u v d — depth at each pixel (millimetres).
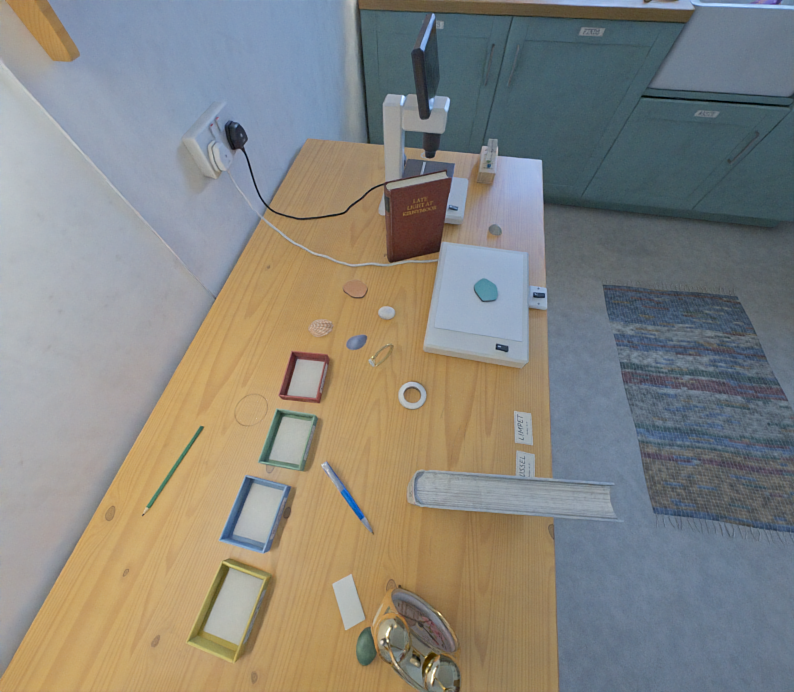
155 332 617
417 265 771
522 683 421
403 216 659
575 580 1073
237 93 725
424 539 501
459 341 626
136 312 570
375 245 806
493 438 572
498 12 1220
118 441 578
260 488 539
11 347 406
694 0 1151
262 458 550
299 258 792
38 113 393
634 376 1407
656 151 1538
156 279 599
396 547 497
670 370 1416
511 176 922
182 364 660
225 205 749
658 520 1149
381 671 430
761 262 1698
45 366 446
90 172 460
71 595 480
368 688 423
